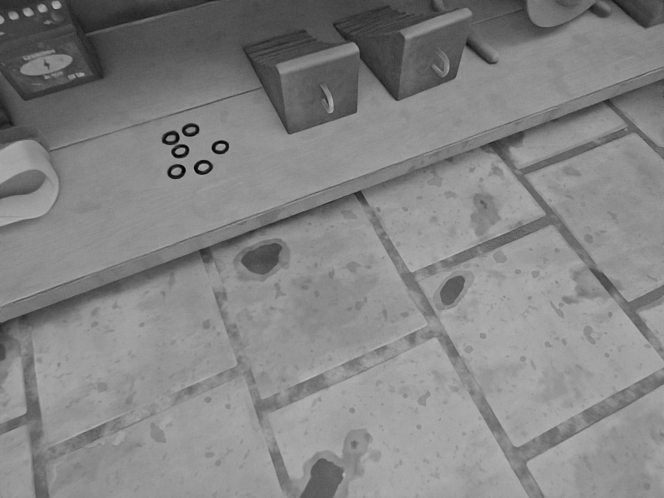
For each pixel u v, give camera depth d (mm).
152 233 502
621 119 814
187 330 611
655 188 736
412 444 540
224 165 552
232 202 524
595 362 591
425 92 618
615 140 789
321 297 635
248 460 530
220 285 647
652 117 818
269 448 539
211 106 603
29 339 605
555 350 599
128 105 603
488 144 782
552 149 777
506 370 585
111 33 680
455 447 539
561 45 671
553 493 515
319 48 545
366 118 593
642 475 525
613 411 562
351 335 608
